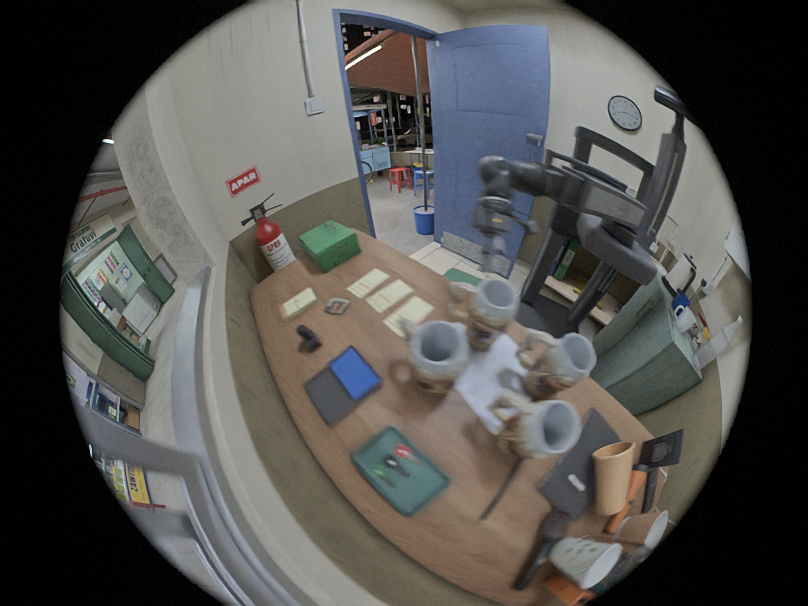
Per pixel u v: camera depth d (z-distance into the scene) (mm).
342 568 68
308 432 297
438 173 1377
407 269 565
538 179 261
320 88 437
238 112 292
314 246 553
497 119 721
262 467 139
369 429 303
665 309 303
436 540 159
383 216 2521
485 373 351
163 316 1844
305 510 130
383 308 476
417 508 201
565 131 648
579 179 238
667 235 399
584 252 1126
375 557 111
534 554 86
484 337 324
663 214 186
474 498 205
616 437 183
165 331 1562
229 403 171
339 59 346
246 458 128
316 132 603
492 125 775
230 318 331
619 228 316
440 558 131
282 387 357
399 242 2026
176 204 195
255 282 813
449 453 265
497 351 377
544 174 254
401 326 306
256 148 470
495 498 195
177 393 125
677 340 206
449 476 239
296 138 563
